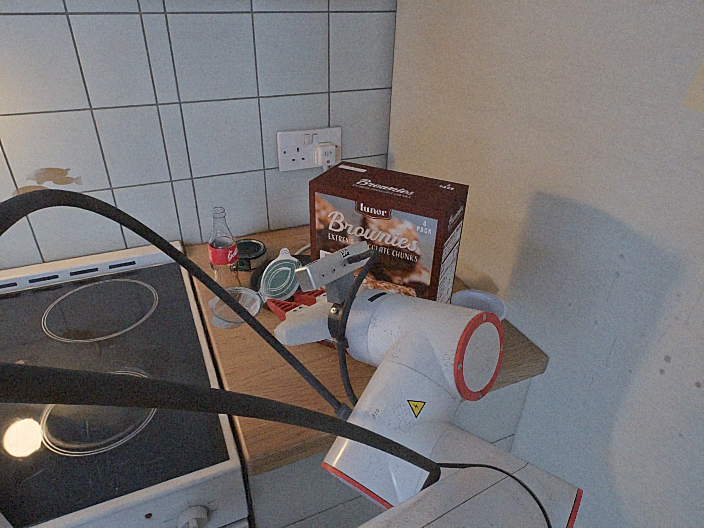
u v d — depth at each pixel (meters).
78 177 0.907
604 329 0.670
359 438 0.232
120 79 0.858
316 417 0.197
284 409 0.176
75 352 0.770
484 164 0.839
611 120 0.599
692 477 0.591
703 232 0.523
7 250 0.918
